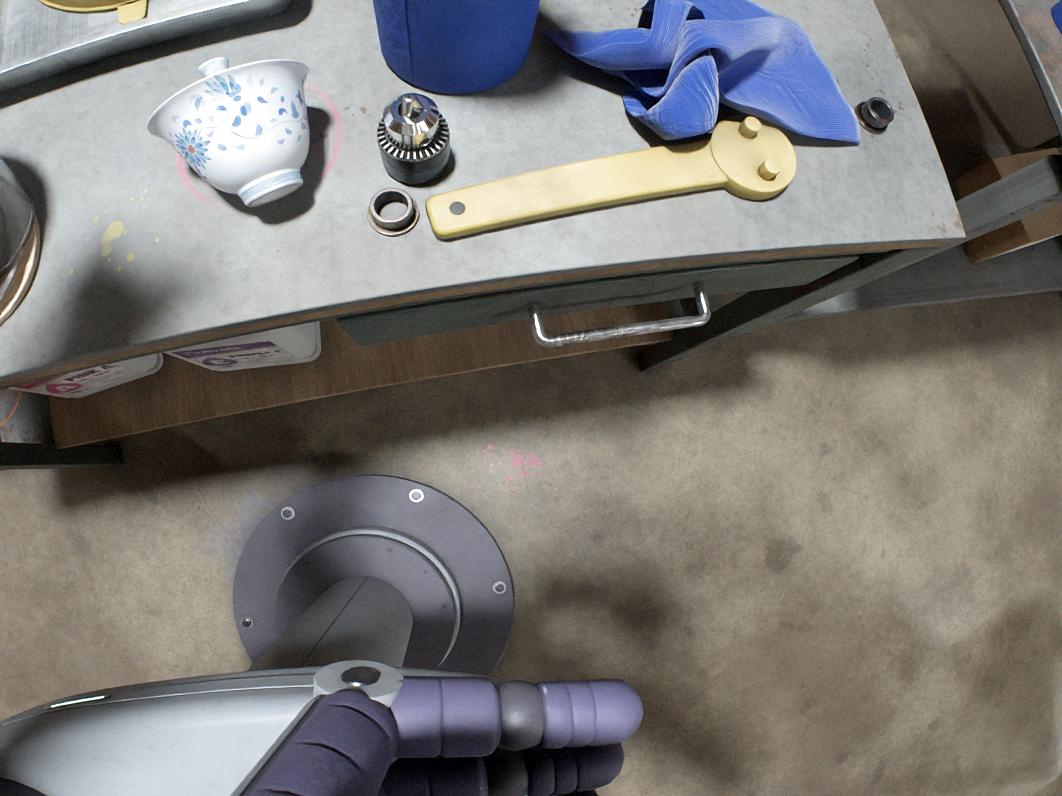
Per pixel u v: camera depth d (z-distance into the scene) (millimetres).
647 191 356
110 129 314
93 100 312
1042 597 1364
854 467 1270
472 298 407
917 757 1279
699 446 1210
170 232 320
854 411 1276
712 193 377
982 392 1346
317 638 610
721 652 1201
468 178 351
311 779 66
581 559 1162
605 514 1173
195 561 1041
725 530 1212
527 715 101
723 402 1223
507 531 1141
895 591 1278
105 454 962
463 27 282
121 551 1016
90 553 1005
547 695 106
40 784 275
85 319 309
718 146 362
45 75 299
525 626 1138
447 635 977
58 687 975
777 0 398
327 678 97
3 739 276
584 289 430
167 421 846
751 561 1219
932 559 1299
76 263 309
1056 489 1384
